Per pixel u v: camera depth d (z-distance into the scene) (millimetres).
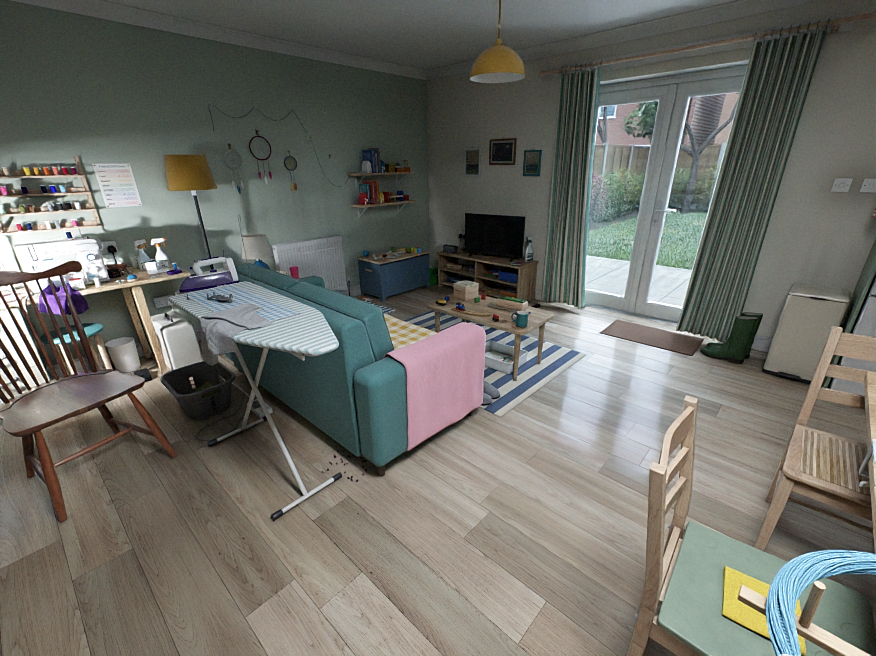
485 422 2474
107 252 3047
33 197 2720
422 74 4740
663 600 1024
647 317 4051
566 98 3697
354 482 2024
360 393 1839
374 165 4392
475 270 4662
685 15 3033
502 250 4529
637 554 1642
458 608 1452
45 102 2655
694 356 3267
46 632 1408
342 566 1607
